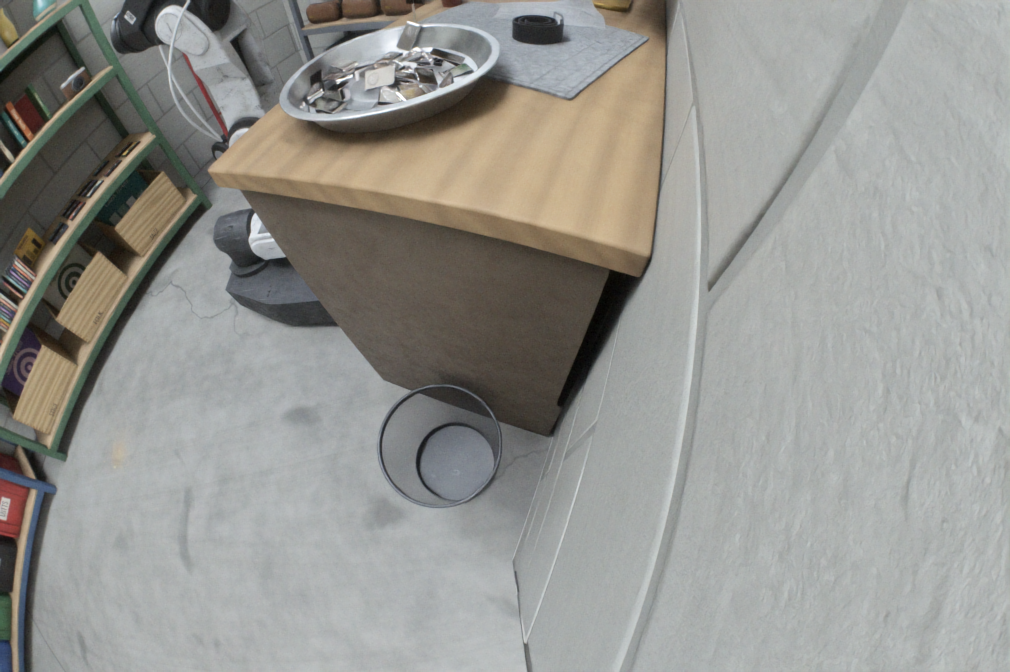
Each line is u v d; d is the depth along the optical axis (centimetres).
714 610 6.5
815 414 5.9
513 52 48.1
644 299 29.4
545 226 31.1
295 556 85.3
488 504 93.3
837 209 6.3
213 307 123.7
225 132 145.7
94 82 66.0
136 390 107.2
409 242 41.5
